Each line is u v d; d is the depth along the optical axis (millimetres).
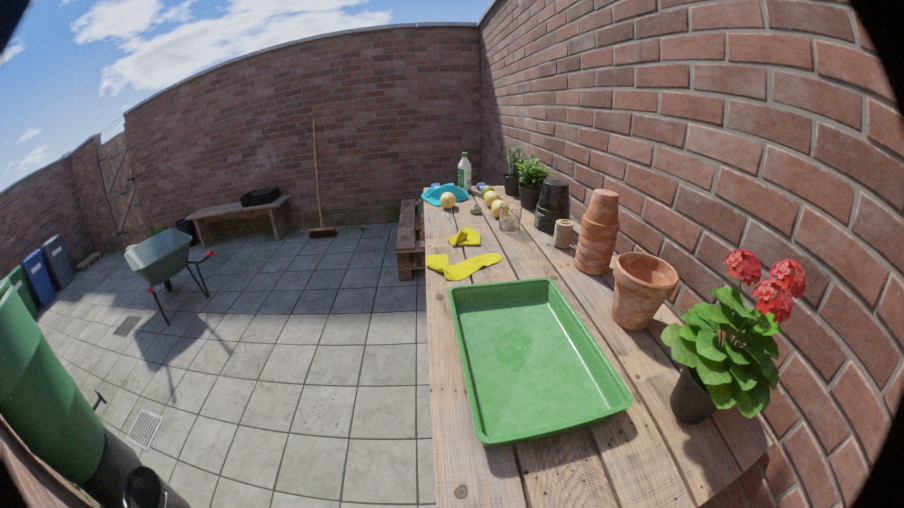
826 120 117
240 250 2865
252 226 3229
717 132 390
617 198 660
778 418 216
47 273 1584
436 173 3101
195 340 1577
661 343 497
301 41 2257
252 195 2977
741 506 207
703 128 428
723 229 418
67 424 296
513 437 328
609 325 569
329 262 2555
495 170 2445
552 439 362
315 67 2443
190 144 2618
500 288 653
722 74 325
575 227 1050
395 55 2467
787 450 163
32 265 1218
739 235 375
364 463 1004
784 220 258
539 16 1099
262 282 2267
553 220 977
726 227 409
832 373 118
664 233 619
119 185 2661
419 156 3003
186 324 1717
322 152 2896
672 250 589
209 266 2549
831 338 138
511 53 1623
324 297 2077
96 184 2512
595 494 270
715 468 232
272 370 1432
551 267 799
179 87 2238
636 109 649
